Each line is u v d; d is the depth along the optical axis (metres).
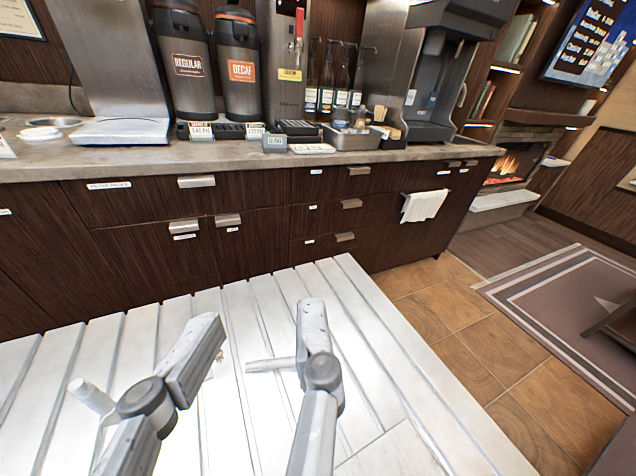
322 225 1.062
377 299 0.535
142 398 0.067
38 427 0.301
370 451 0.304
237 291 0.512
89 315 0.833
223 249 0.910
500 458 0.325
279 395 0.359
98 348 0.387
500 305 1.526
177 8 0.723
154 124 0.812
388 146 0.993
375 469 0.290
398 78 1.031
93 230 0.678
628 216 2.192
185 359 0.080
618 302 1.669
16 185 0.553
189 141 0.812
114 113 0.834
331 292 0.537
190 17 0.749
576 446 0.946
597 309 1.589
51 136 0.687
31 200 0.580
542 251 2.133
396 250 1.470
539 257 2.048
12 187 0.552
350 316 0.496
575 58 1.560
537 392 1.104
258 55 0.906
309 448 0.050
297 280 0.557
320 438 0.052
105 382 0.349
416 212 1.215
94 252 0.715
